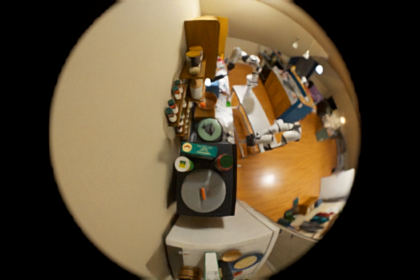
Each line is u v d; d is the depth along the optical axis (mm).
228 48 3001
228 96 1483
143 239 170
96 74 84
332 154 1883
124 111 212
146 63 262
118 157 190
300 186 1710
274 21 751
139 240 146
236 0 490
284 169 1969
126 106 217
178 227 457
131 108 242
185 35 601
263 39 1955
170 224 487
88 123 94
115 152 181
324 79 1738
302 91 1628
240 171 2018
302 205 1298
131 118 248
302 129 2409
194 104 1545
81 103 66
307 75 2605
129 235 119
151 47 252
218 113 1484
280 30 993
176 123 569
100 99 119
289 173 1913
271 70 2304
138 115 283
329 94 2392
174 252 250
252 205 1701
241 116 2523
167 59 424
